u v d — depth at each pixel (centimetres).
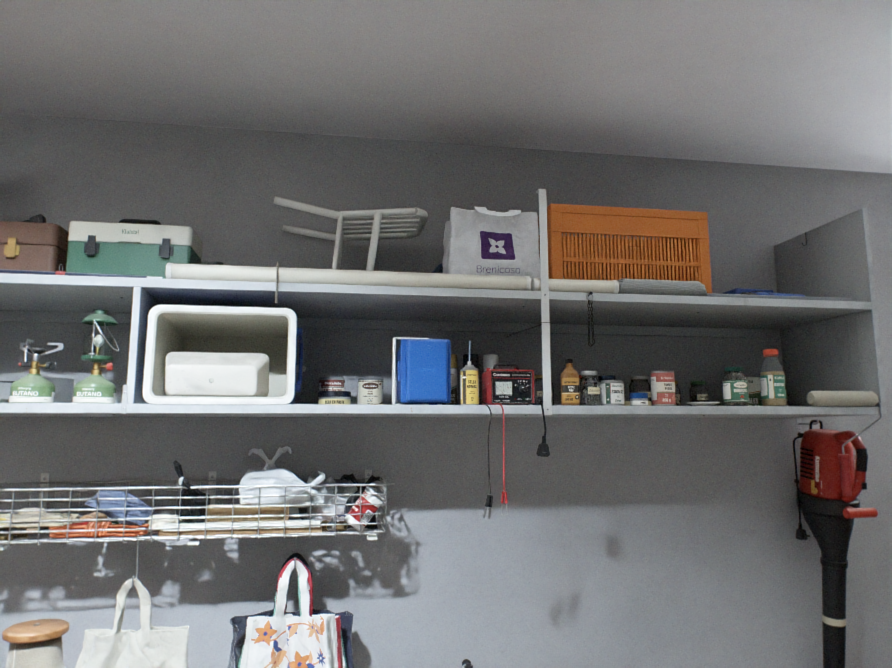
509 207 263.7
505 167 265.9
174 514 226.7
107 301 211.5
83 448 226.2
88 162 239.9
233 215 245.6
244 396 191.4
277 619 203.1
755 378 256.7
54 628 153.4
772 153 274.1
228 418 235.2
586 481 253.0
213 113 238.6
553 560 246.7
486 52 200.8
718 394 266.8
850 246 238.4
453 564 240.6
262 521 205.8
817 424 272.0
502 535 244.9
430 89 222.3
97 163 240.4
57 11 180.8
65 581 219.6
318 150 254.4
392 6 179.0
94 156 240.5
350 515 209.0
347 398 213.1
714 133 255.6
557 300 211.7
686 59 204.8
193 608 224.7
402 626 234.7
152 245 199.9
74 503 223.3
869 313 229.2
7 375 225.6
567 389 209.0
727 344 270.6
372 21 185.5
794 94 226.2
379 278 201.3
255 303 215.4
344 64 207.1
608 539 251.1
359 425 242.2
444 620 237.3
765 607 257.4
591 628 245.4
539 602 243.6
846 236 240.4
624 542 252.0
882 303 285.1
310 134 254.7
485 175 264.0
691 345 268.0
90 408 183.6
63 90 222.4
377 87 221.0
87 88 221.1
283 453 236.5
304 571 210.0
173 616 223.3
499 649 239.0
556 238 222.7
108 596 221.0
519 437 251.2
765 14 182.8
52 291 196.4
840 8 180.3
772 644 255.7
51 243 198.6
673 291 217.6
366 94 225.5
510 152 267.1
